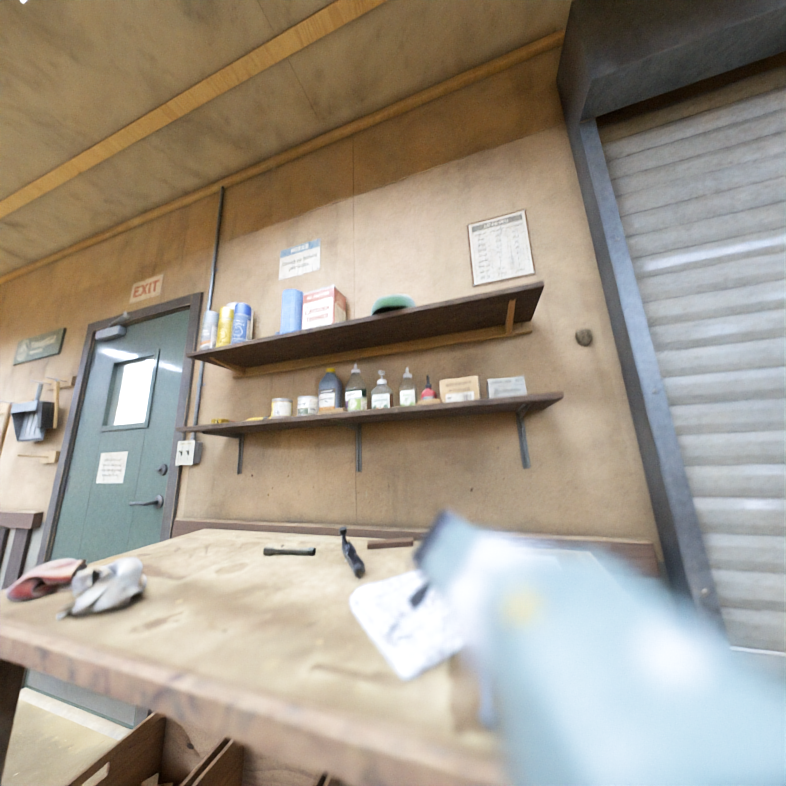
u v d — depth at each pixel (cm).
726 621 62.8
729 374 72.2
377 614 44.4
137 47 110.8
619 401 82.7
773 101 83.2
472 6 104.4
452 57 117.9
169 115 132.4
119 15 102.6
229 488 122.0
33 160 150.2
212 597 59.6
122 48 110.9
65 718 122.2
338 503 104.6
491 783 24.8
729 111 86.5
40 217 185.1
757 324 72.8
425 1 102.7
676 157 89.0
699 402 73.1
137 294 173.4
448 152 119.8
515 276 99.6
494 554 15.8
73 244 209.3
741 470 67.8
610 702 6.8
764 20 72.6
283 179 150.9
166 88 123.5
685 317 78.3
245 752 80.2
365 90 127.4
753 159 82.4
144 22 104.6
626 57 80.7
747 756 5.8
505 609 10.3
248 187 159.3
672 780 5.4
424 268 112.5
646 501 76.2
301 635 45.9
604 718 6.5
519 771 8.9
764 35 75.4
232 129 140.2
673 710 6.6
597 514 79.1
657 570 70.0
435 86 125.5
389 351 108.0
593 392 85.3
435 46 114.4
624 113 99.0
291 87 125.1
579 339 88.1
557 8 105.8
